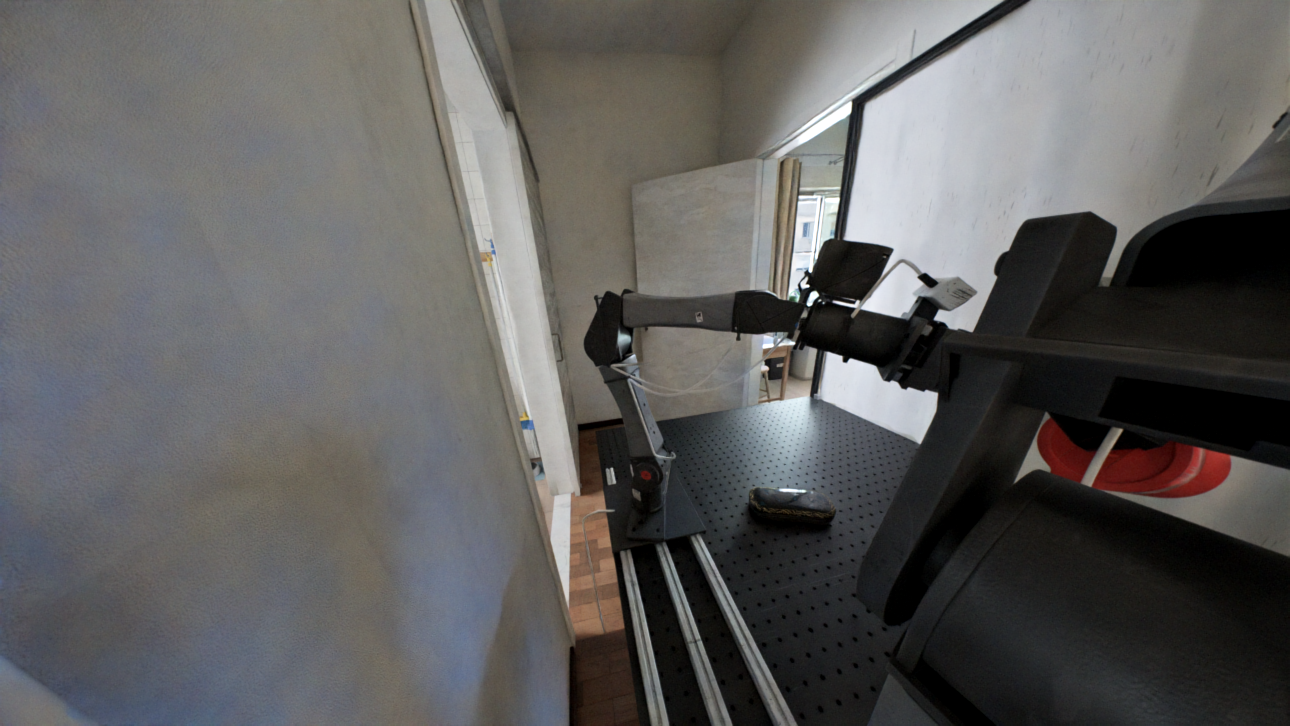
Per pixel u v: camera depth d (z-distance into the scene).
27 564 0.089
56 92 0.105
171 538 0.129
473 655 0.392
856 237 0.889
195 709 0.125
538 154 2.059
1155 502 0.433
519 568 0.645
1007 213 0.564
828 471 0.710
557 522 1.753
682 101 2.101
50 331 0.101
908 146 0.712
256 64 0.196
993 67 0.544
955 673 0.064
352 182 0.287
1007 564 0.058
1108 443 0.164
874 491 0.631
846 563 0.482
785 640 0.387
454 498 0.411
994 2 0.742
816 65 1.322
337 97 0.276
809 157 3.124
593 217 2.266
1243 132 0.320
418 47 0.472
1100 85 0.423
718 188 1.940
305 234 0.227
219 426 0.156
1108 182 0.436
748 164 1.835
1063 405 0.057
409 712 0.260
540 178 2.112
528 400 1.726
